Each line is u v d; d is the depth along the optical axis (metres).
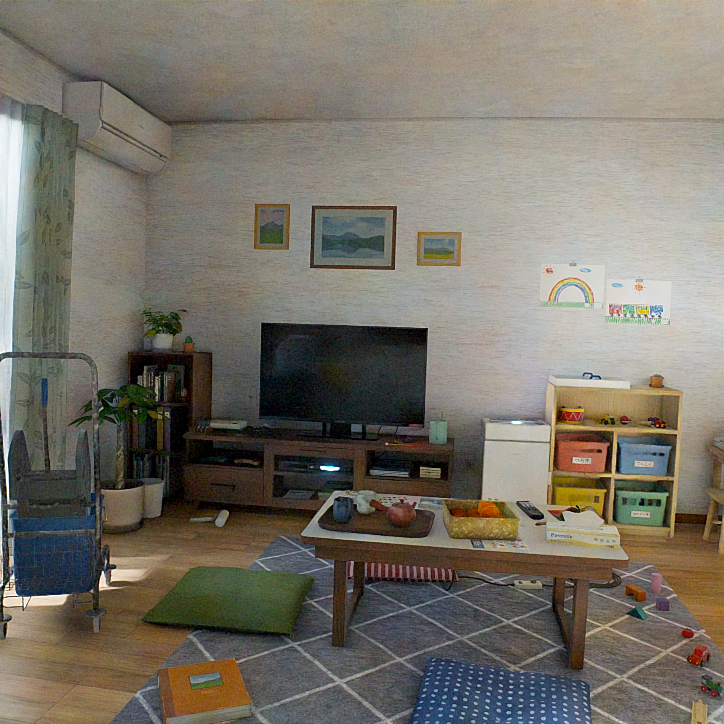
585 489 3.626
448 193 3.963
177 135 4.190
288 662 2.131
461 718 1.735
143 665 2.079
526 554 2.072
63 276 3.135
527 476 3.643
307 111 3.913
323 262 4.082
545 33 2.743
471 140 3.928
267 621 2.304
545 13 2.563
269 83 3.458
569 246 3.877
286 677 2.038
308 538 2.172
